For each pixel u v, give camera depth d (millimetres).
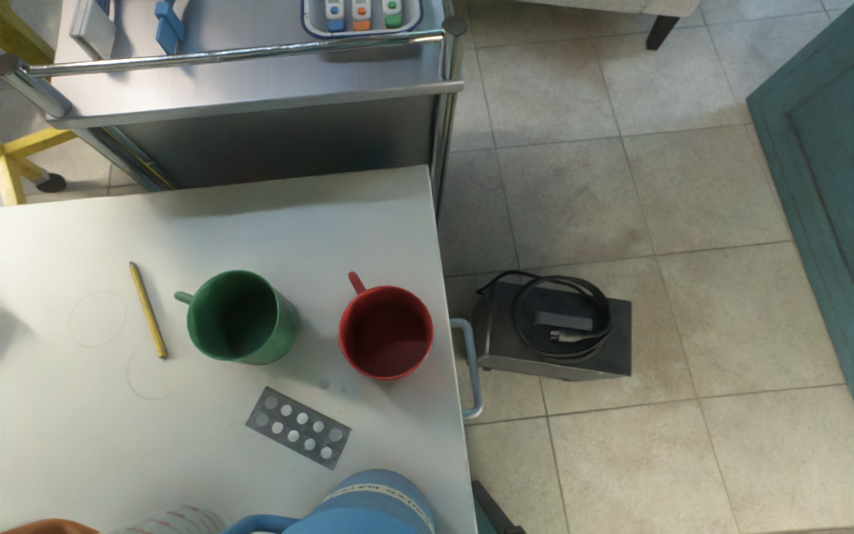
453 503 416
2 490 425
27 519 417
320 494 420
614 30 1514
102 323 473
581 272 1251
